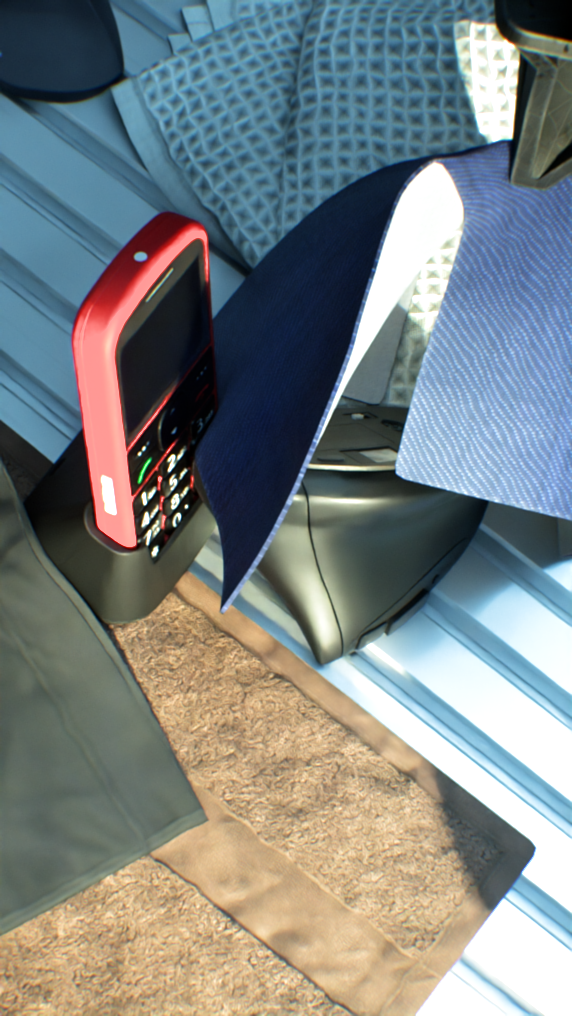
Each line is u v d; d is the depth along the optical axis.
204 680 0.641
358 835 0.628
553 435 0.537
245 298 0.647
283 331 0.608
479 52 0.700
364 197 0.620
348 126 0.702
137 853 0.611
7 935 0.594
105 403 0.560
